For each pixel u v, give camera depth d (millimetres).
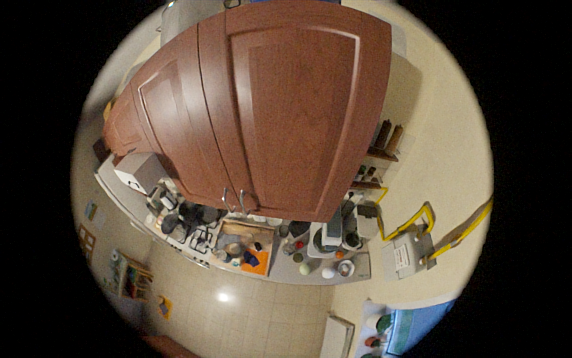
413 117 373
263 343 656
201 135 299
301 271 744
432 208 316
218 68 173
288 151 309
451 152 192
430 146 338
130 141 341
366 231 688
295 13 82
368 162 642
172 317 596
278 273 777
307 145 289
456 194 164
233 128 278
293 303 1140
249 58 161
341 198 406
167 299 809
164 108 233
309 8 68
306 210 499
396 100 359
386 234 674
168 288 975
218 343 524
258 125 268
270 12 82
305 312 1031
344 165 310
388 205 723
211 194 513
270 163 344
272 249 915
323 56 145
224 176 409
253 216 1030
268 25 107
